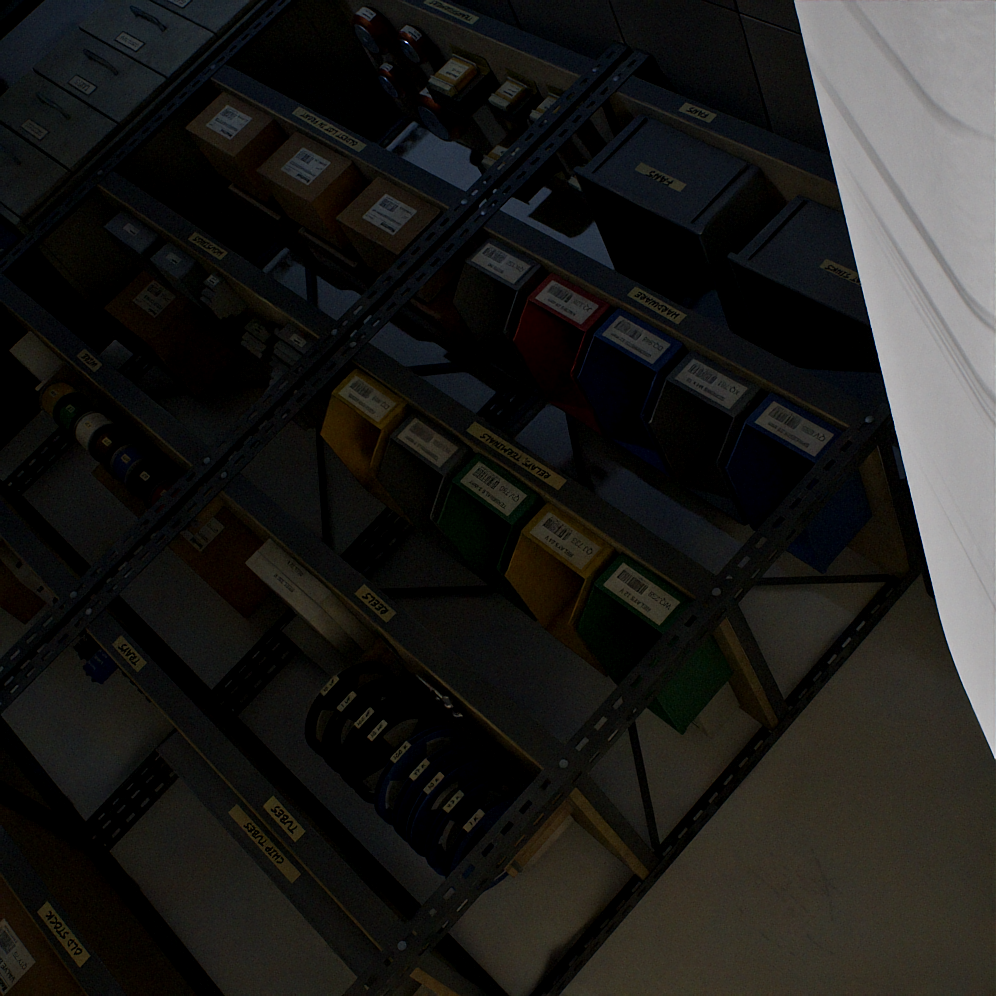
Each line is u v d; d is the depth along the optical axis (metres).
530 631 2.641
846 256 2.312
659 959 2.241
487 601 2.710
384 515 2.844
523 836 2.067
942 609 0.102
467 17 2.896
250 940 2.512
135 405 2.638
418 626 2.154
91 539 3.171
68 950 2.073
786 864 2.249
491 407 2.960
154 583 3.035
